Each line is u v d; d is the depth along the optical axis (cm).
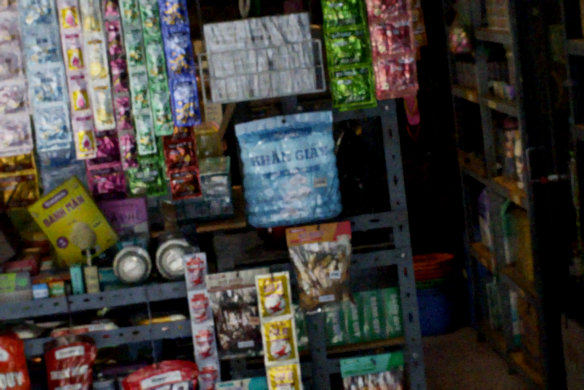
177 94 422.1
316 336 443.3
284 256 441.4
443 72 916.3
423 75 915.7
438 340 892.2
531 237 711.5
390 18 423.5
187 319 458.6
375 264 442.5
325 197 422.8
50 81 419.2
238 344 437.0
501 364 825.0
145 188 486.1
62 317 488.7
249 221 426.2
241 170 492.0
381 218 441.2
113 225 477.5
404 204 441.7
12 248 455.4
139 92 421.8
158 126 423.1
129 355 483.2
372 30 423.0
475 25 783.7
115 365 471.7
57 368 438.2
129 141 423.2
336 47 422.8
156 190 486.8
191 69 422.3
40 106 419.5
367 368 442.8
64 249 457.4
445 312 902.8
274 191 421.4
